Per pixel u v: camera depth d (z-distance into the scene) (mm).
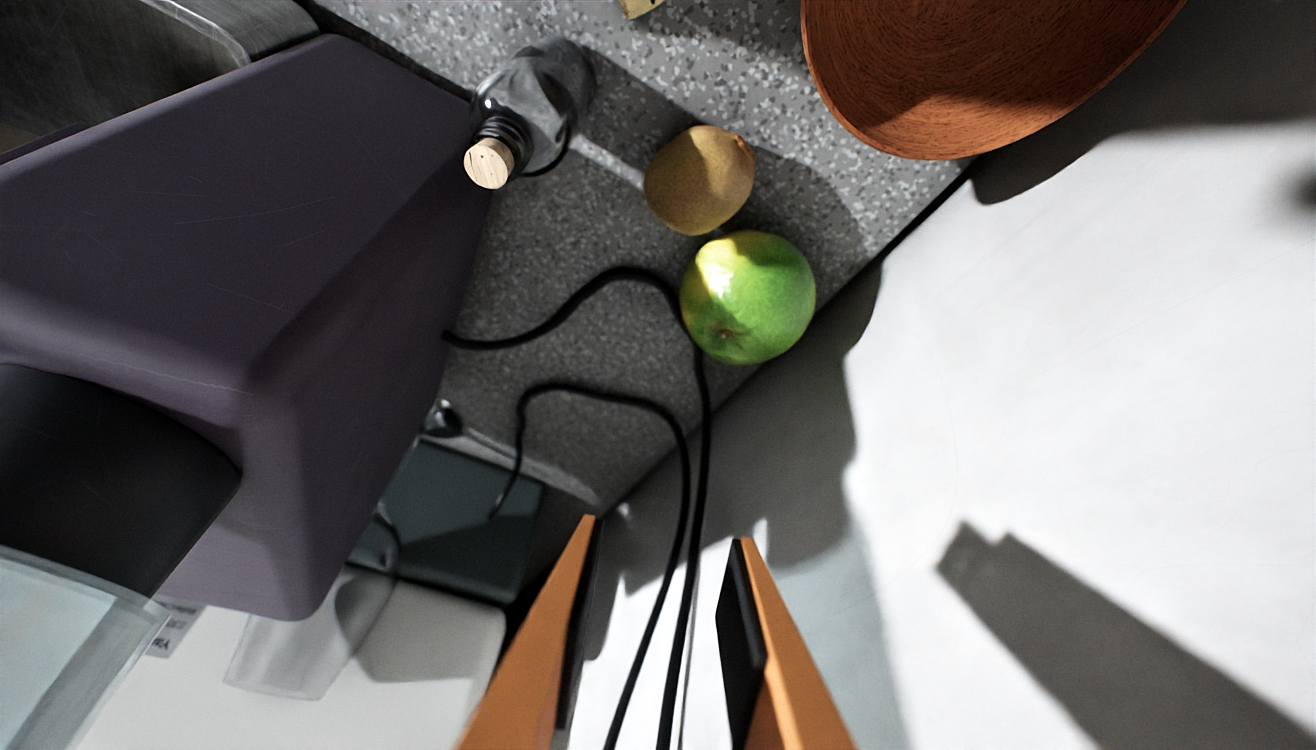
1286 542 110
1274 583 110
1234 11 167
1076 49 177
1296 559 108
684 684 300
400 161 186
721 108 237
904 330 251
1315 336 119
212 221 136
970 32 194
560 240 303
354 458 214
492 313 355
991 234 223
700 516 306
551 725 74
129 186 131
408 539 430
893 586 196
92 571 104
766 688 74
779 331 251
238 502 154
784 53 217
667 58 224
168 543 119
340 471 200
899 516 207
